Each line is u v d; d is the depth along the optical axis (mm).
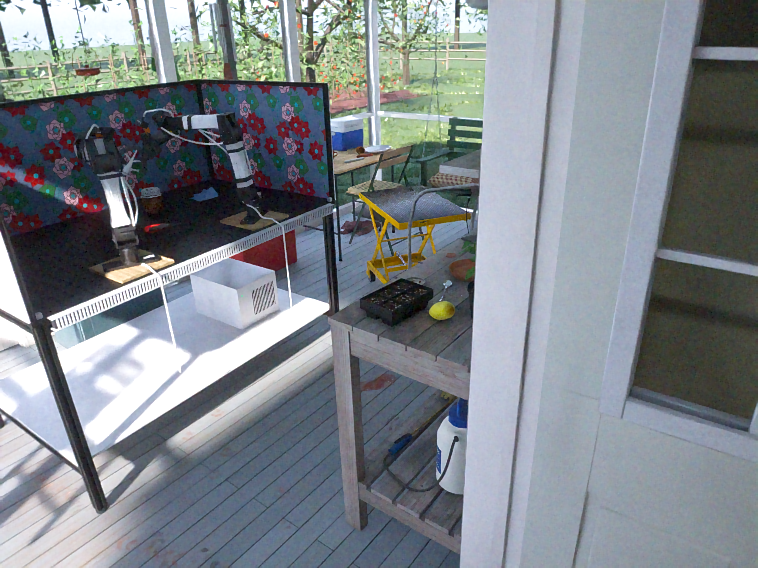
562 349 999
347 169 3963
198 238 2344
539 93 899
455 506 1764
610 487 1048
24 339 3181
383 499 1825
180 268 2077
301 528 1993
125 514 2064
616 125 810
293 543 1935
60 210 2597
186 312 3055
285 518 2036
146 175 2933
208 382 2439
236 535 1969
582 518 1124
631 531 1060
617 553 1099
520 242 1017
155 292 3242
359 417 1782
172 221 2566
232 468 2276
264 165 3009
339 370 1708
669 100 752
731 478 904
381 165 4161
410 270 1942
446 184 4440
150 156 2440
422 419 2163
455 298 1736
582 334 965
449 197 6307
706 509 950
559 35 858
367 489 1867
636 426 970
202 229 2449
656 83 754
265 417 2575
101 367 2568
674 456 949
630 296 885
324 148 2725
